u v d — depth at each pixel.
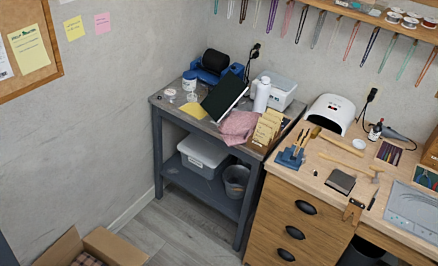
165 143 2.195
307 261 1.665
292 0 1.617
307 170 1.447
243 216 1.894
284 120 1.760
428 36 1.254
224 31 1.983
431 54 1.395
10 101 1.166
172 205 2.332
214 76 1.981
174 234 2.168
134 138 1.878
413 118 1.633
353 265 1.980
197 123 1.690
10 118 1.193
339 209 1.380
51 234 1.641
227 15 1.841
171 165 2.229
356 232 1.392
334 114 1.617
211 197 2.065
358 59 1.637
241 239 2.032
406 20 1.288
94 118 1.546
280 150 1.525
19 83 1.155
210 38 2.066
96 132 1.598
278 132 1.635
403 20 1.352
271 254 1.806
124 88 1.630
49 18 1.138
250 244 1.870
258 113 1.715
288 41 1.790
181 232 2.184
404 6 1.420
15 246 1.474
